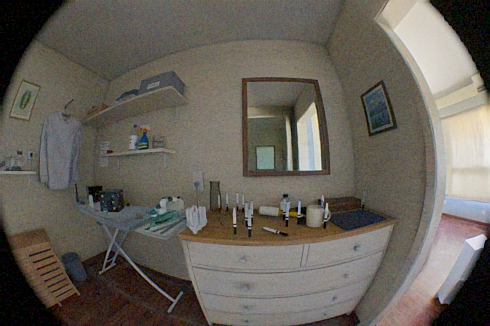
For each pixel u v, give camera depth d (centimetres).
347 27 50.3
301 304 45.8
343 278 44.6
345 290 43.7
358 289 42.6
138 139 103.3
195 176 94.2
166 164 99.5
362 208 67.6
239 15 66.5
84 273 45.6
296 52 93.4
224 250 50.3
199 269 51.0
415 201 32.6
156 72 104.9
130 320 29.5
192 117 98.9
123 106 81.6
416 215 30.3
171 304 63.9
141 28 57.2
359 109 74.7
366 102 64.9
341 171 88.5
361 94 68.4
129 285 68.6
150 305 54.9
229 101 96.8
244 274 49.2
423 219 25.0
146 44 79.3
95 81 88.9
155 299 64.0
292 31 81.8
